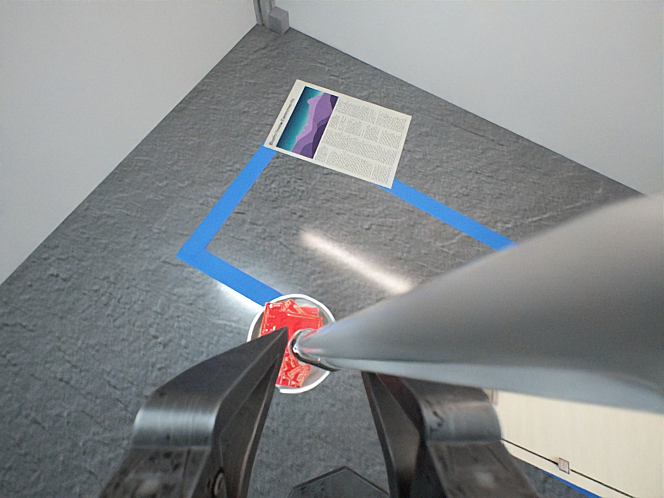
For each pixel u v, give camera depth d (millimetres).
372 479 374
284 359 246
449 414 60
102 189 480
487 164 559
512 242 506
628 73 415
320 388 405
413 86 613
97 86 403
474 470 53
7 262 411
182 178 498
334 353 70
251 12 607
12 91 324
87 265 437
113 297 425
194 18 490
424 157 553
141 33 422
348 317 61
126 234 458
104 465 358
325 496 357
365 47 593
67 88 371
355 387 409
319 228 487
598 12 376
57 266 433
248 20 611
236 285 444
